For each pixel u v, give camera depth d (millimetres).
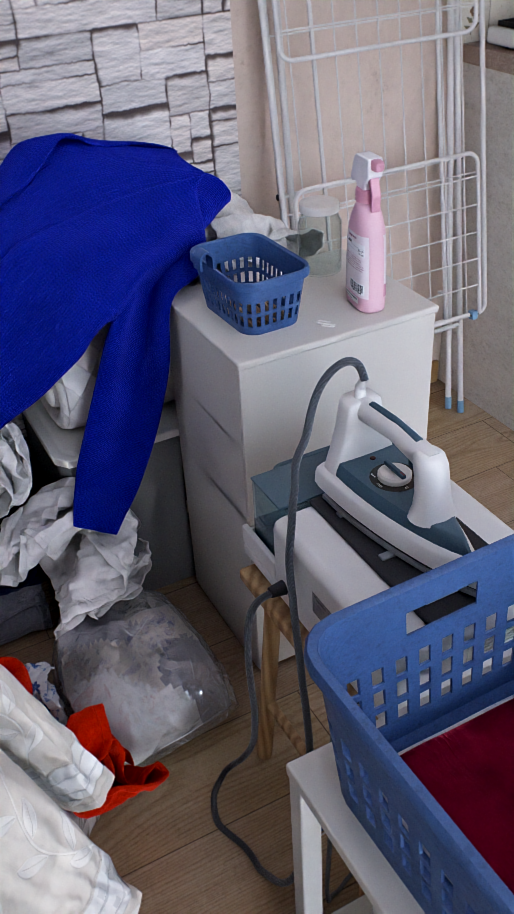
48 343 1535
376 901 829
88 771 761
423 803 682
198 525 1828
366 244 1414
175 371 1653
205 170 2000
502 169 2161
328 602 1121
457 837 657
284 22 1919
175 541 1939
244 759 1524
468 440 2405
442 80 2035
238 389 1396
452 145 2163
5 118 1751
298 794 953
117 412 1650
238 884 1422
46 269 1493
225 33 1870
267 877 1389
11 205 1539
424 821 719
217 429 1542
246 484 1498
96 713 1363
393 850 827
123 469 1697
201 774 1591
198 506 1787
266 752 1582
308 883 1050
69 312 1508
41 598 1841
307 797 921
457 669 967
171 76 1862
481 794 869
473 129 2209
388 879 844
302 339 1420
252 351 1395
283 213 1964
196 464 1713
